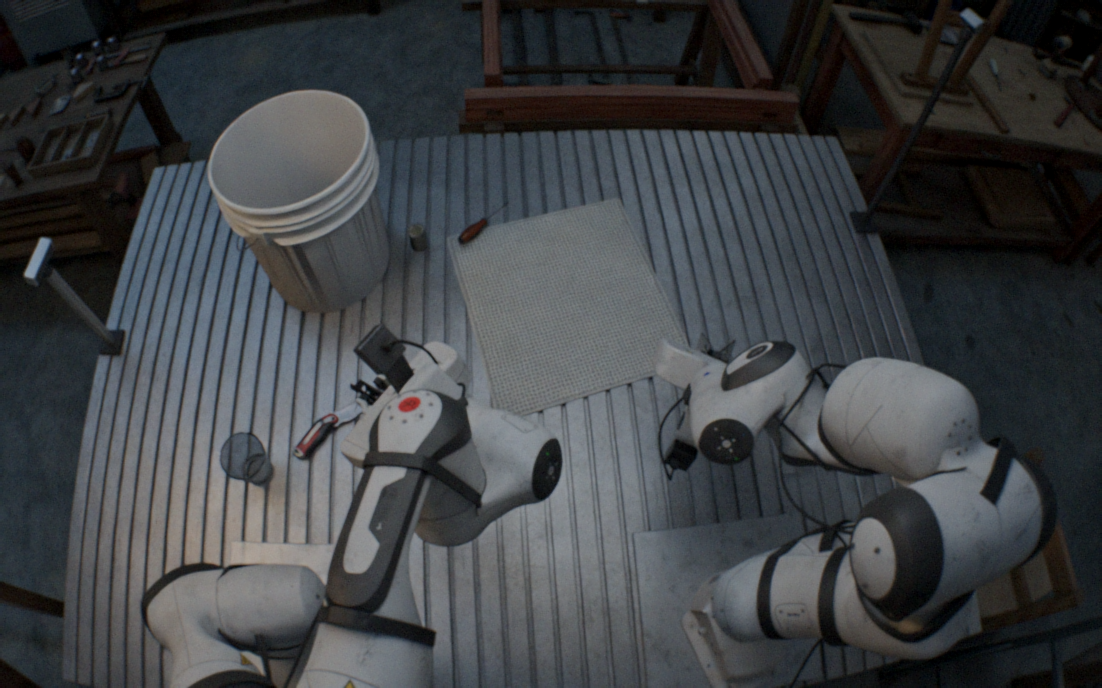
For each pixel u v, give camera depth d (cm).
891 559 42.4
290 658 86.6
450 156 156.1
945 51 202.8
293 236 110.1
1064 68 211.3
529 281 138.2
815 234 146.3
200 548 108.9
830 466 75.1
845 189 153.9
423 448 60.7
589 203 149.1
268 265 120.5
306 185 138.1
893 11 359.7
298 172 134.2
